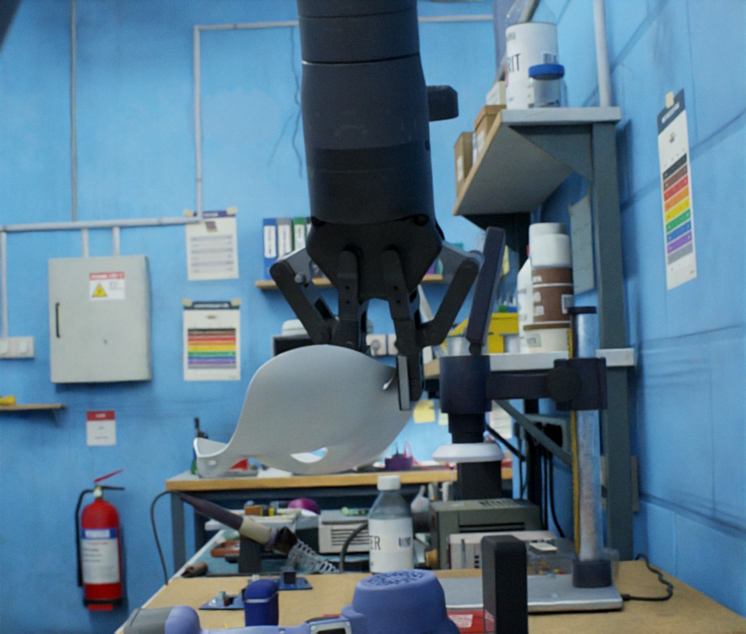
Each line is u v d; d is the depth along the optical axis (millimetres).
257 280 5291
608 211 1829
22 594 5221
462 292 845
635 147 1813
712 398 1453
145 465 5251
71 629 5216
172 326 5278
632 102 1818
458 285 844
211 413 5264
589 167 1846
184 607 1084
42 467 5246
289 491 4596
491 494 2405
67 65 5324
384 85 796
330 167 814
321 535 2617
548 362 1808
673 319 1628
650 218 1741
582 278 2282
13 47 5326
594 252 2173
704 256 1467
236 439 857
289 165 5314
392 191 813
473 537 1959
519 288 2112
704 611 1336
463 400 1456
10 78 5319
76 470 5247
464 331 1412
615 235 1828
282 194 5308
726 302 1384
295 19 5343
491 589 1112
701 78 1439
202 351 5273
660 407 1718
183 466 5253
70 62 5325
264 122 5321
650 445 1785
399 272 841
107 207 5298
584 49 2176
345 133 802
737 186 1323
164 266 5289
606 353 1810
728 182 1355
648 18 1693
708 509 1485
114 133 5313
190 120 5318
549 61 1926
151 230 5296
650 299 1762
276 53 5335
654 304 1738
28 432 5252
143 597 5226
